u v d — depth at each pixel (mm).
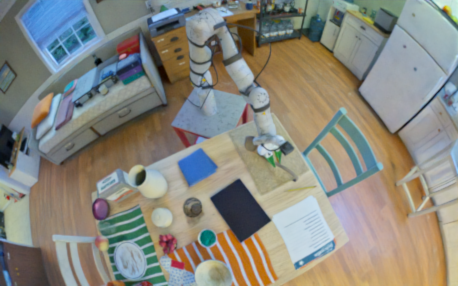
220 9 1704
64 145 1536
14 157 1179
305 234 688
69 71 1502
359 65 1957
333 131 883
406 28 820
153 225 733
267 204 759
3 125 983
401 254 1091
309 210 733
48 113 1324
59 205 1490
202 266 616
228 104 1144
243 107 1127
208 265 637
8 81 771
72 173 1682
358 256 1192
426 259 945
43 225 1341
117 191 684
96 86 1411
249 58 2323
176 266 644
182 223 737
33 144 1206
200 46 502
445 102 837
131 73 1425
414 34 770
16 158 1194
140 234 710
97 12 1198
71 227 1379
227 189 788
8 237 1046
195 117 1112
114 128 1862
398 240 1172
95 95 1495
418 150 1378
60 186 1605
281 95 1993
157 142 1799
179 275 625
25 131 1524
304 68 2209
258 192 785
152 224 735
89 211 1476
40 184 1617
